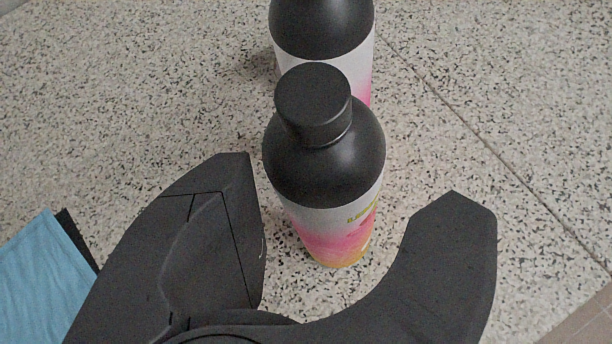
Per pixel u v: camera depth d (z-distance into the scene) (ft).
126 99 1.309
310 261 1.044
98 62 1.384
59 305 1.070
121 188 1.189
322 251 0.812
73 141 1.273
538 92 1.146
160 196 0.411
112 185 1.196
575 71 1.157
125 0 1.482
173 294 0.344
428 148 1.122
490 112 1.140
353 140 0.478
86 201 1.187
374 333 0.273
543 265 0.973
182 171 1.186
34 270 1.116
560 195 1.030
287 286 1.027
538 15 1.244
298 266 1.043
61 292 1.083
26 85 1.386
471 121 1.137
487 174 1.074
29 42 1.463
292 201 0.529
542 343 3.475
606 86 1.128
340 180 0.485
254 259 0.534
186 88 1.297
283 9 0.583
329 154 0.472
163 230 0.362
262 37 1.338
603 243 0.974
